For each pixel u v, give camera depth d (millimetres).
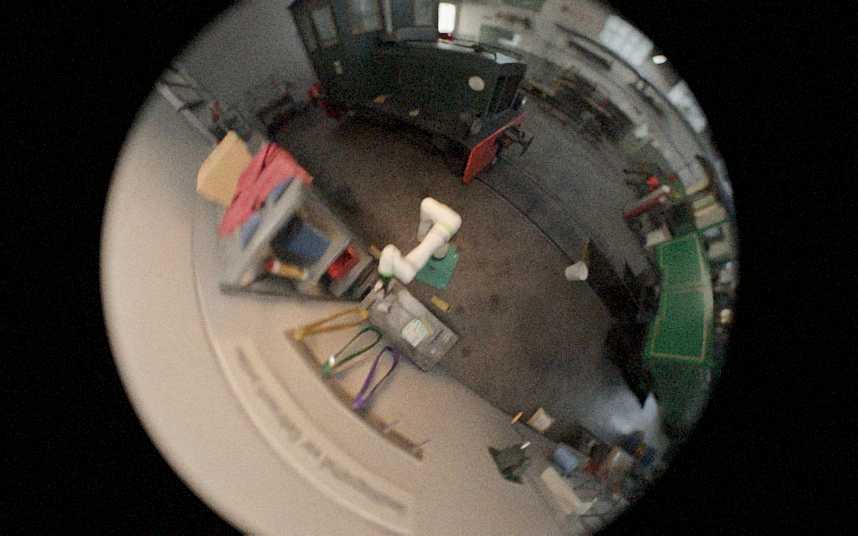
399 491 188
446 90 1318
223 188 319
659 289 945
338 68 1233
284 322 492
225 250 332
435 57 977
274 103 2505
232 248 332
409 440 398
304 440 195
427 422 590
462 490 249
